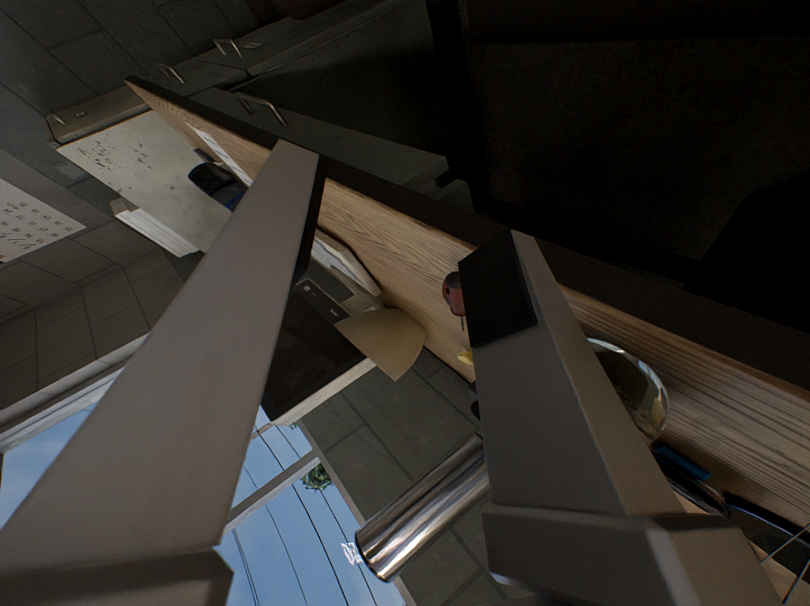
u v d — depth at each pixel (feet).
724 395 0.544
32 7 4.145
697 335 0.509
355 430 3.075
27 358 4.998
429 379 3.208
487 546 0.205
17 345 5.264
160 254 6.076
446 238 0.809
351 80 2.940
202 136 2.489
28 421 4.554
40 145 4.780
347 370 2.553
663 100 2.534
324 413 3.262
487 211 4.601
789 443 0.533
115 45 4.596
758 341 0.486
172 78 2.985
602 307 0.583
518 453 0.209
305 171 0.198
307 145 1.447
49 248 5.486
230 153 2.197
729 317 0.516
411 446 2.863
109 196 5.446
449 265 0.935
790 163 2.336
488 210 4.609
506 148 3.895
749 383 0.485
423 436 2.889
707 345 0.497
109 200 5.476
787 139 2.258
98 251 5.820
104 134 3.784
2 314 5.736
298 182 0.189
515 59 3.069
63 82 4.560
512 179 4.207
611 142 3.007
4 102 4.431
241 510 3.136
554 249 0.684
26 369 4.841
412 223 0.888
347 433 3.077
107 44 4.559
